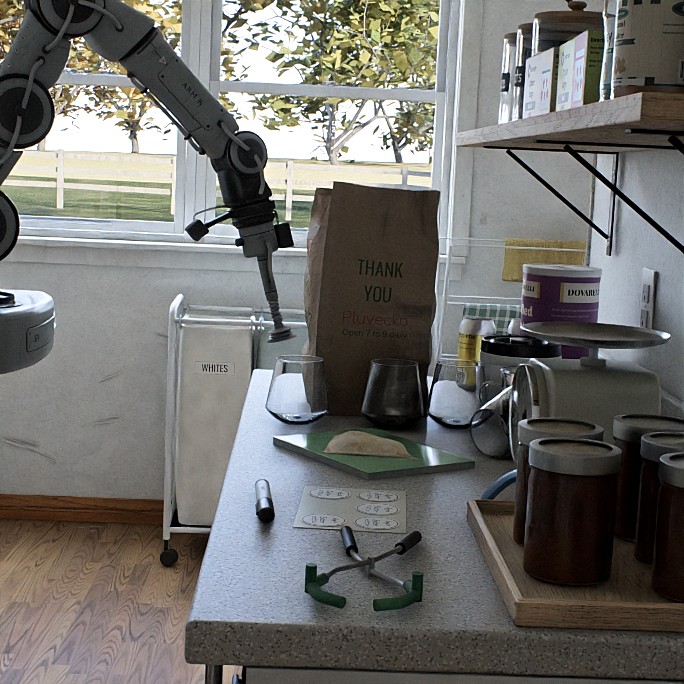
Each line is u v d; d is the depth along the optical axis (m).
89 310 4.535
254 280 4.538
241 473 1.600
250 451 1.725
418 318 1.996
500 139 1.811
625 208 2.165
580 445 1.225
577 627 1.102
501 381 1.961
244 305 4.549
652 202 1.998
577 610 1.100
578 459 1.163
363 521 1.401
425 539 1.350
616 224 2.223
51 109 1.700
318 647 1.082
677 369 1.829
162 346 4.559
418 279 1.984
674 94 1.050
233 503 1.457
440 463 1.663
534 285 2.084
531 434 1.278
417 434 1.888
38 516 4.612
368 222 1.982
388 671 1.090
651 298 1.960
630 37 1.221
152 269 4.522
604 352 2.271
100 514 4.618
